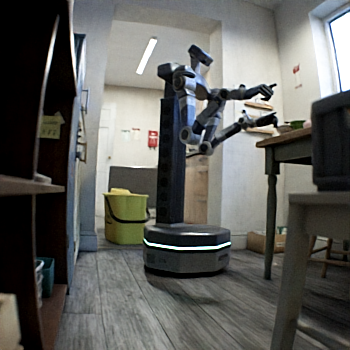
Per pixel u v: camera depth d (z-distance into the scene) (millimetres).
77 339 741
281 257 2048
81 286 1259
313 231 475
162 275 1573
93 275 1467
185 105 1564
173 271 1529
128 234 2500
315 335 418
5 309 280
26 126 429
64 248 904
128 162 5376
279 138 1388
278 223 2574
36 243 877
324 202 432
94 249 2095
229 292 1290
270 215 1508
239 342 782
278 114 2644
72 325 833
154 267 1594
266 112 2592
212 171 2650
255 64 2611
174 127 1812
